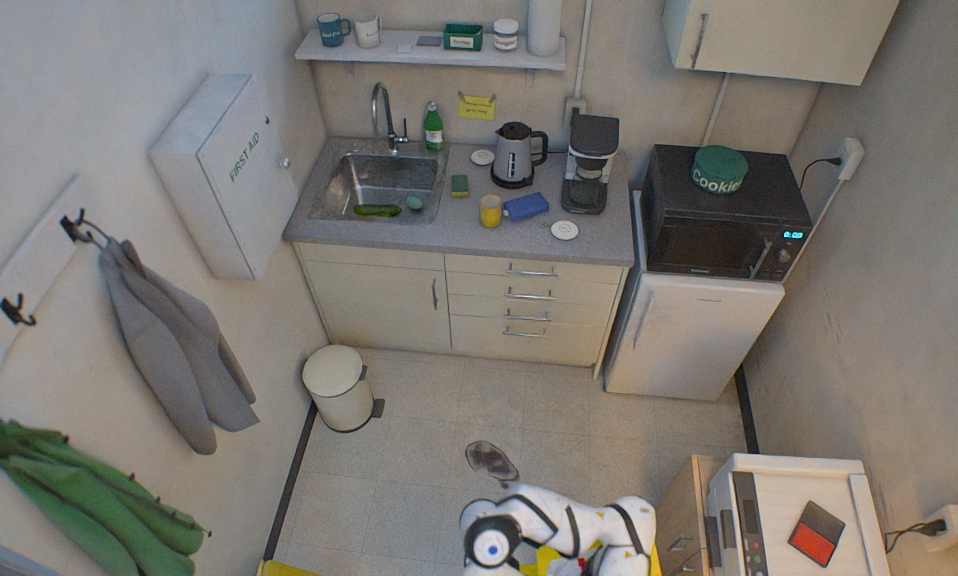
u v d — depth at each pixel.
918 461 1.353
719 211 1.816
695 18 1.582
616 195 2.214
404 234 2.091
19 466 0.849
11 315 0.923
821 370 1.915
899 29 1.536
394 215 2.402
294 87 2.100
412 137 2.452
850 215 1.799
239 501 1.905
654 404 2.632
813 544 1.359
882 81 1.630
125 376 1.284
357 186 2.521
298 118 2.164
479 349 2.628
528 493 1.199
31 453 0.884
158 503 1.158
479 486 2.396
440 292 2.328
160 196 1.370
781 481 1.486
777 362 2.274
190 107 1.414
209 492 1.700
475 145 2.432
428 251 2.081
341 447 2.515
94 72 1.096
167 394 1.352
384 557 2.213
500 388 2.696
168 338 1.230
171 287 1.248
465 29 1.980
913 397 1.406
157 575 1.216
